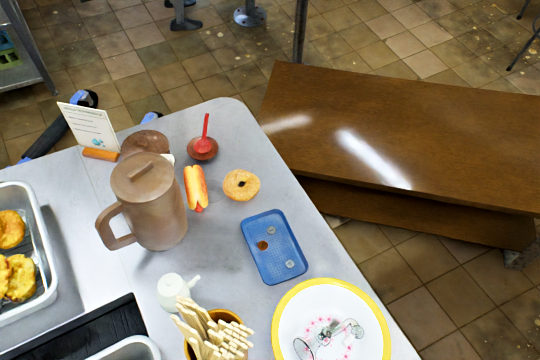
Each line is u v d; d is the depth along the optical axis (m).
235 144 1.173
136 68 2.720
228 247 1.004
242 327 0.701
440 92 2.023
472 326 1.887
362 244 2.082
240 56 2.806
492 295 1.963
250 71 2.732
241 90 2.638
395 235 2.112
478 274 2.014
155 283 0.955
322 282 0.911
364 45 2.879
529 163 1.805
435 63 2.789
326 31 2.953
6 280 0.888
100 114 1.019
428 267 2.026
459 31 2.956
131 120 2.487
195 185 1.050
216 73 2.716
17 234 0.965
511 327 1.892
